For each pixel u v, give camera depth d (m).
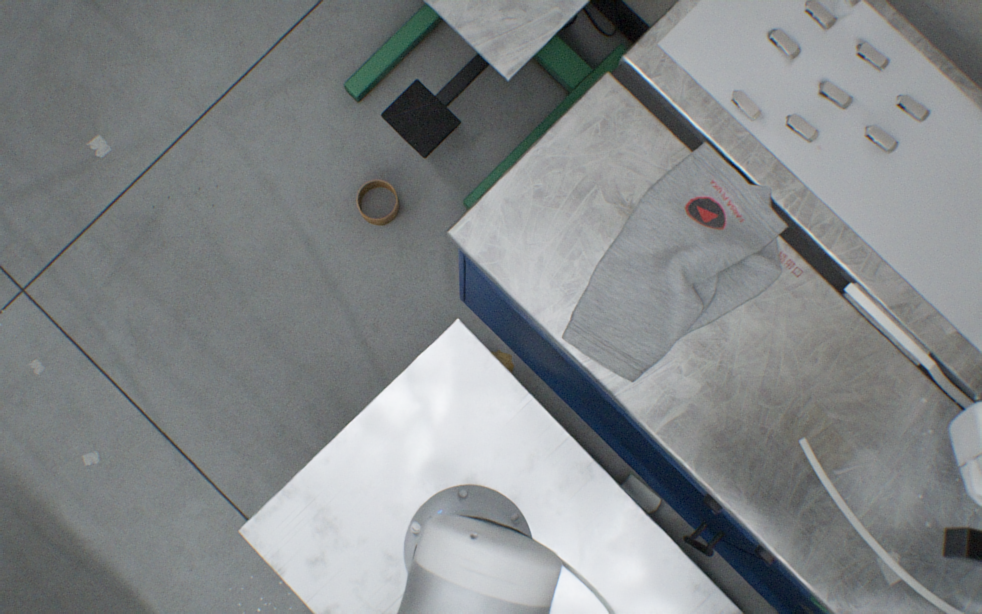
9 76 1.877
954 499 1.063
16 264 1.847
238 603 1.797
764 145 1.091
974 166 1.090
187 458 1.825
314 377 1.831
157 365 1.832
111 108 1.872
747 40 1.101
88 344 1.835
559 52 1.848
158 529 1.808
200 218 1.855
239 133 1.869
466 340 1.139
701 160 1.088
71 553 1.804
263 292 1.844
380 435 1.130
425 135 1.722
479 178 1.863
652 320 1.059
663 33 1.105
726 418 1.069
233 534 1.807
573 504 1.124
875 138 1.082
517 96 1.877
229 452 1.820
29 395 1.827
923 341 1.077
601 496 1.125
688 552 1.807
